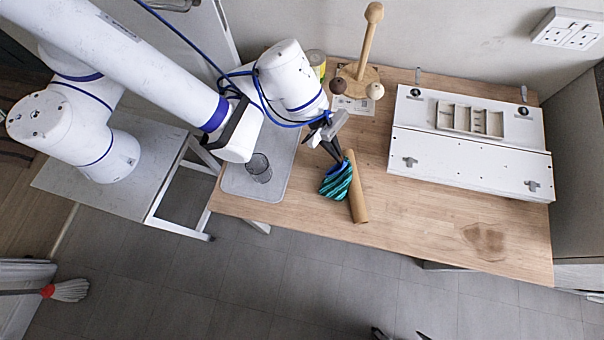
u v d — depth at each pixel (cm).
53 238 152.6
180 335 135.4
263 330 135.7
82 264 147.6
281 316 137.8
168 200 159.6
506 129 83.8
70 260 148.4
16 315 130.7
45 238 152.7
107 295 142.1
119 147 89.0
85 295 142.2
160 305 140.2
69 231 153.9
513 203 81.1
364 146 88.1
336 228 79.0
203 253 149.0
